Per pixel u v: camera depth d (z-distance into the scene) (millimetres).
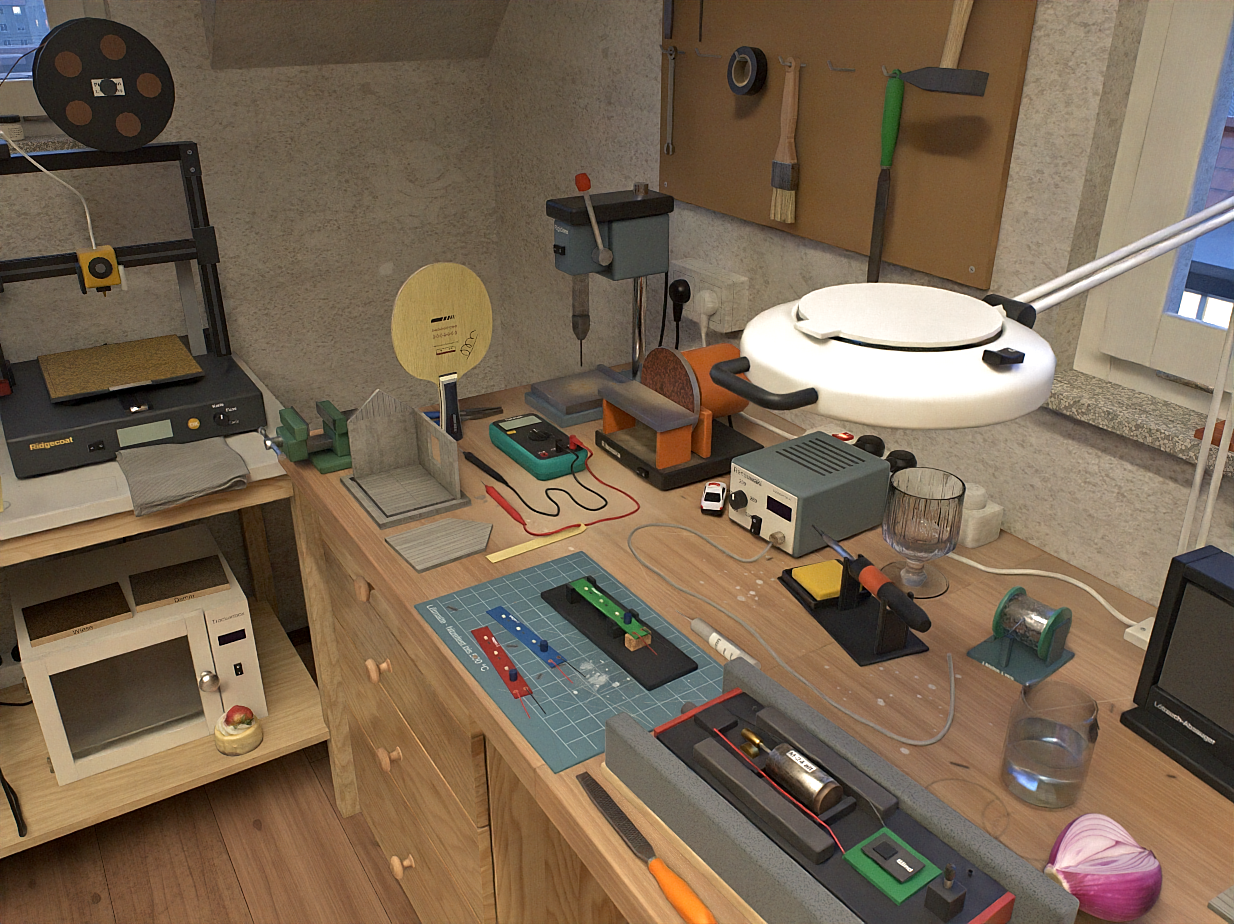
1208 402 1037
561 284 2059
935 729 909
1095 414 1065
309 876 1762
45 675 1596
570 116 1880
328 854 1806
